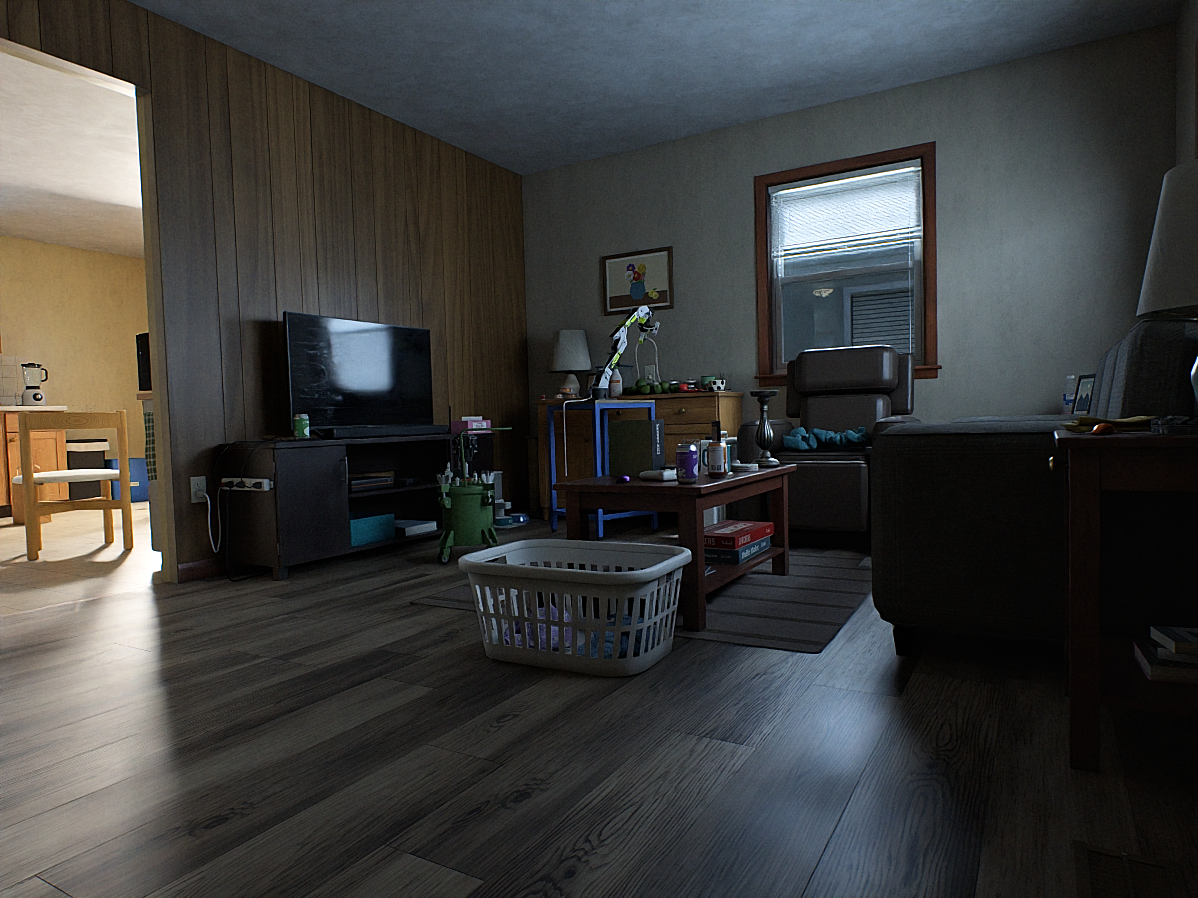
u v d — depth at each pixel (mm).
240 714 1744
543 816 1253
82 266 7208
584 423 4808
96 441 6958
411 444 4308
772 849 1138
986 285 3984
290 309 3773
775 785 1335
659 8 3290
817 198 4429
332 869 1120
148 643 2357
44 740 1628
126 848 1194
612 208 5090
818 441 3719
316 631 2439
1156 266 1441
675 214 4860
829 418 4097
